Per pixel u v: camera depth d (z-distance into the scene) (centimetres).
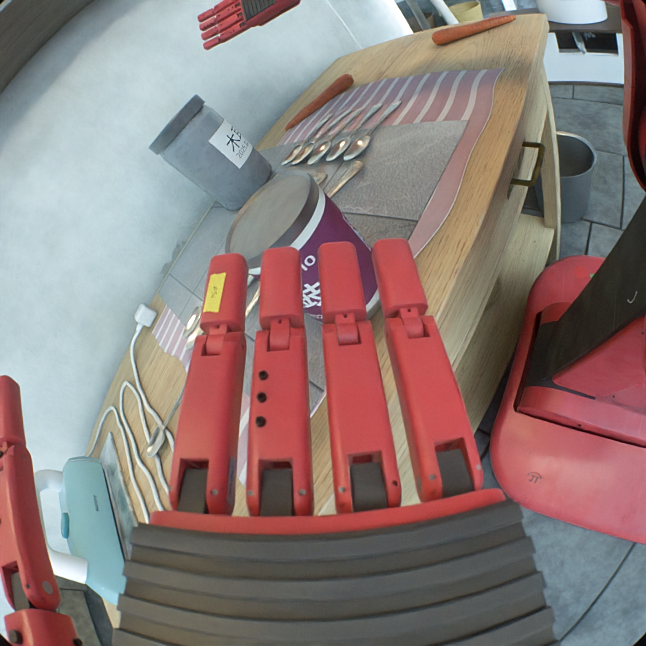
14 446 6.0
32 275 40.7
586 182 66.4
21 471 5.7
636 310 15.1
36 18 16.7
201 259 47.9
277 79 59.8
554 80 104.5
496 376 65.9
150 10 34.6
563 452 37.7
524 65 24.3
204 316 9.2
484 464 74.3
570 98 97.6
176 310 45.6
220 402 7.4
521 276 71.1
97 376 55.3
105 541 27.7
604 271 23.1
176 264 55.1
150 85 43.2
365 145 33.7
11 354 40.4
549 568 48.7
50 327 45.7
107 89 38.1
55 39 25.7
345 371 7.8
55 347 47.3
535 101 33.9
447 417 6.7
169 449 32.4
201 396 7.5
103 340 54.6
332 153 36.6
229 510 6.1
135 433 39.6
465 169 23.8
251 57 53.5
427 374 7.5
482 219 21.1
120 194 48.4
